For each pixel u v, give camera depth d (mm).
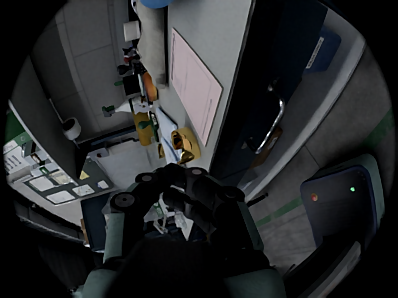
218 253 115
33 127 466
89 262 3210
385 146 488
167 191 182
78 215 1797
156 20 222
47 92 618
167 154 528
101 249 1313
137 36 410
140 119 921
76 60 602
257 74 139
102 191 1564
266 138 271
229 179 488
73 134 723
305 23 149
